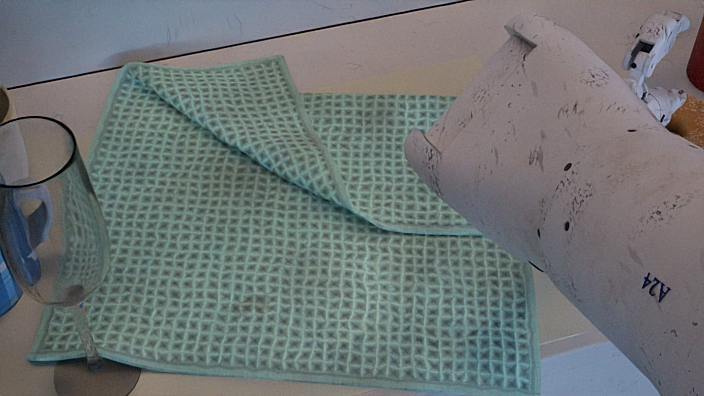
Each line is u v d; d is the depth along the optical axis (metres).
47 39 0.868
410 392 0.699
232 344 0.718
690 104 0.852
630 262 0.354
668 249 0.340
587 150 0.410
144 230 0.784
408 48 0.934
